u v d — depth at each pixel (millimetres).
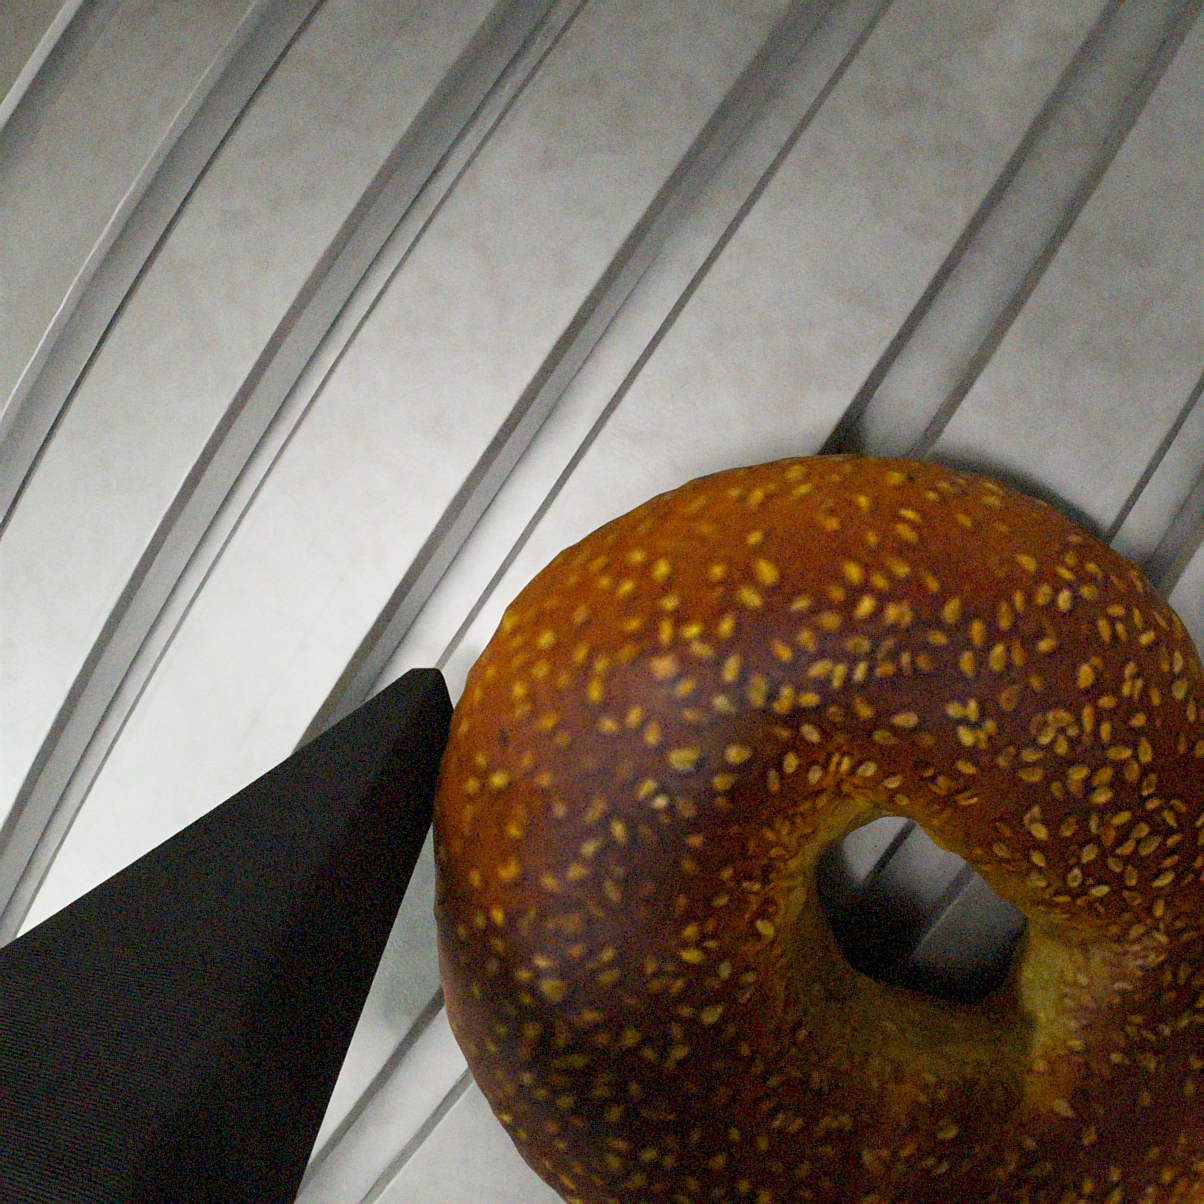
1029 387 119
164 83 141
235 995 79
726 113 127
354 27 135
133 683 156
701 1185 100
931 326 133
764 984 100
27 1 147
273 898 88
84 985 80
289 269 137
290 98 137
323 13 136
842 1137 99
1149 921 96
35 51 146
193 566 154
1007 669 94
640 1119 100
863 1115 100
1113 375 117
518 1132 107
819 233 124
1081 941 101
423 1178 136
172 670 141
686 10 126
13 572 147
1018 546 97
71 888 146
